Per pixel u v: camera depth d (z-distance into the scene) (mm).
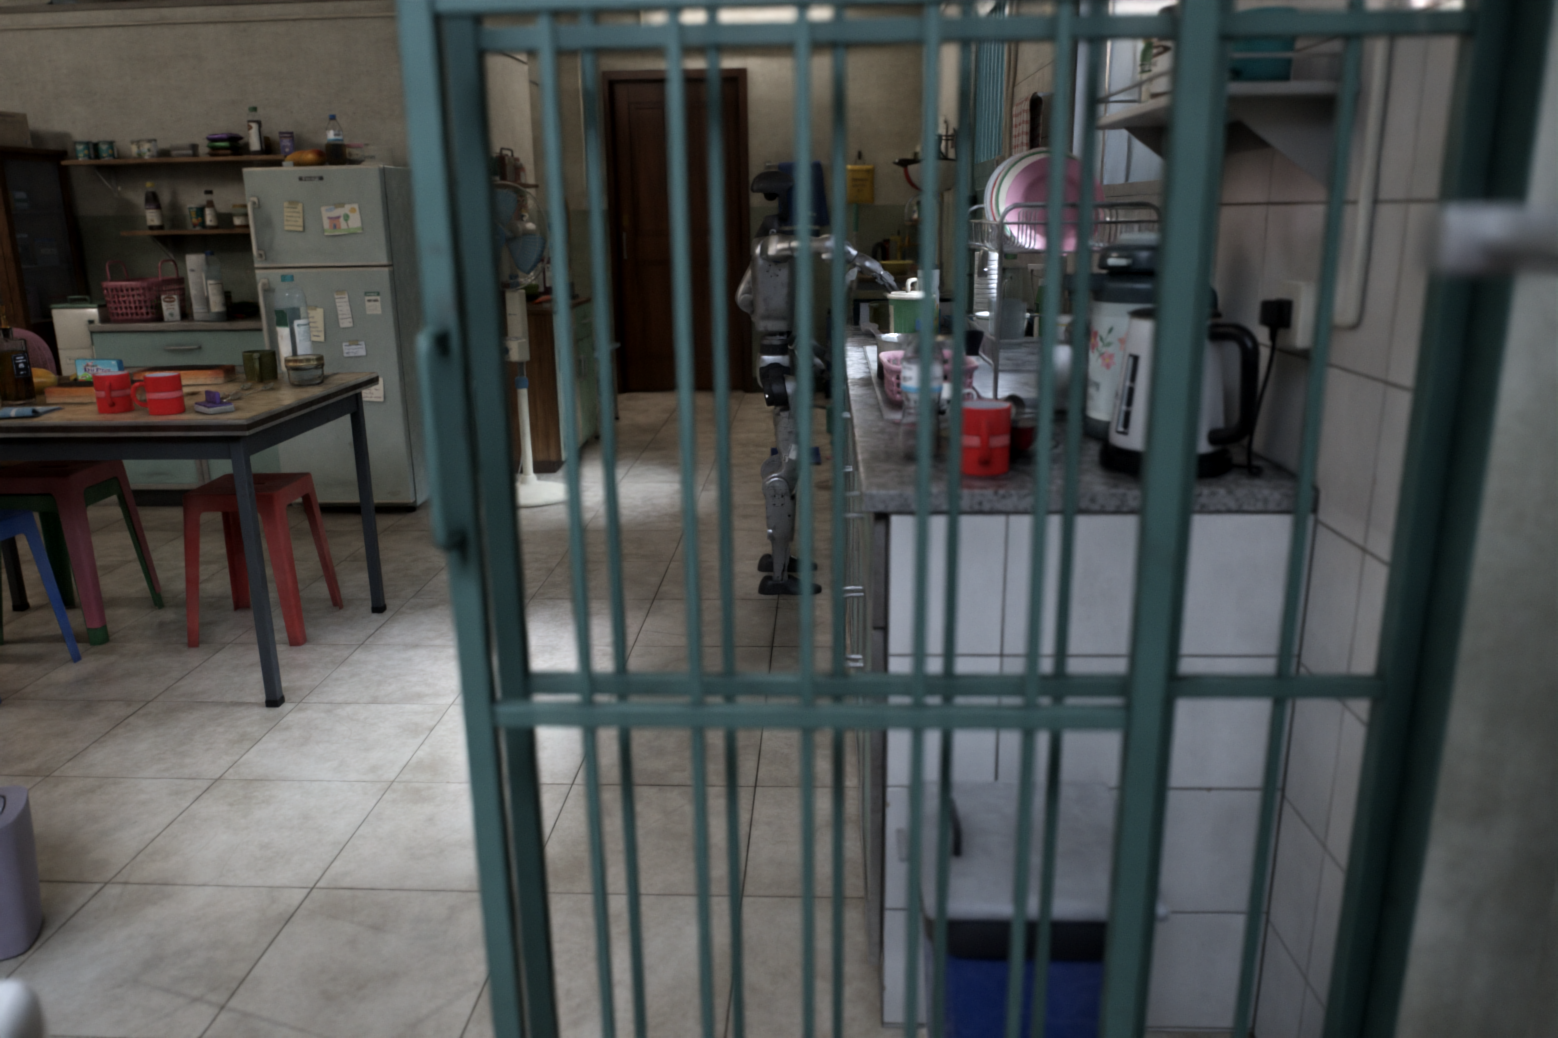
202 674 3024
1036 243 2120
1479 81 849
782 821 2254
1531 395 863
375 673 3017
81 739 2648
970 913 1238
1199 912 1600
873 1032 1667
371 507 3396
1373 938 1048
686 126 7305
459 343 848
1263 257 1612
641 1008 1115
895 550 1478
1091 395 1764
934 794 1477
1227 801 1551
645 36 873
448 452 868
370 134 4810
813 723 918
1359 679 989
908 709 913
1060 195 804
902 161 5147
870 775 1605
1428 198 1164
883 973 1651
